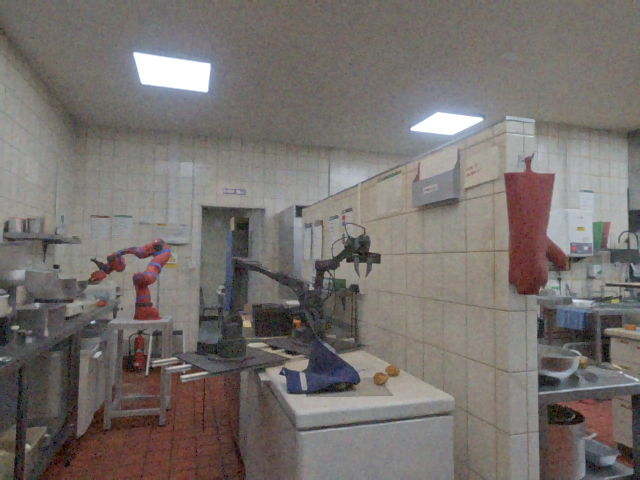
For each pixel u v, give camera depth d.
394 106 4.305
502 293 1.417
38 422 2.554
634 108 4.297
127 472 2.555
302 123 4.865
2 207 3.032
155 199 5.167
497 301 1.439
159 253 3.532
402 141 5.538
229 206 5.428
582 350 4.719
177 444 2.949
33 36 3.042
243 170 5.505
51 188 4.090
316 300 2.156
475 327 1.545
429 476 1.377
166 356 3.275
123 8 2.688
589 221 4.437
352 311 2.567
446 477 1.395
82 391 2.844
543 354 1.733
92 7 2.682
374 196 2.417
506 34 2.939
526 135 1.446
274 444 1.566
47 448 2.296
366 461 1.314
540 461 1.438
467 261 1.598
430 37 2.987
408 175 2.046
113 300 4.140
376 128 5.015
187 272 5.241
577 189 4.799
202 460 2.717
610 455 1.648
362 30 2.906
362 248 1.790
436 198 1.748
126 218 5.058
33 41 3.111
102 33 2.988
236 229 7.041
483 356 1.500
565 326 4.233
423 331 1.885
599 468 1.650
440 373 1.749
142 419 3.404
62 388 2.805
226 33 2.965
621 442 2.812
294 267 4.779
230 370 1.641
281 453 1.451
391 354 2.172
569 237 4.348
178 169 5.263
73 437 2.726
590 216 4.444
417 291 1.939
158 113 4.593
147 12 2.728
